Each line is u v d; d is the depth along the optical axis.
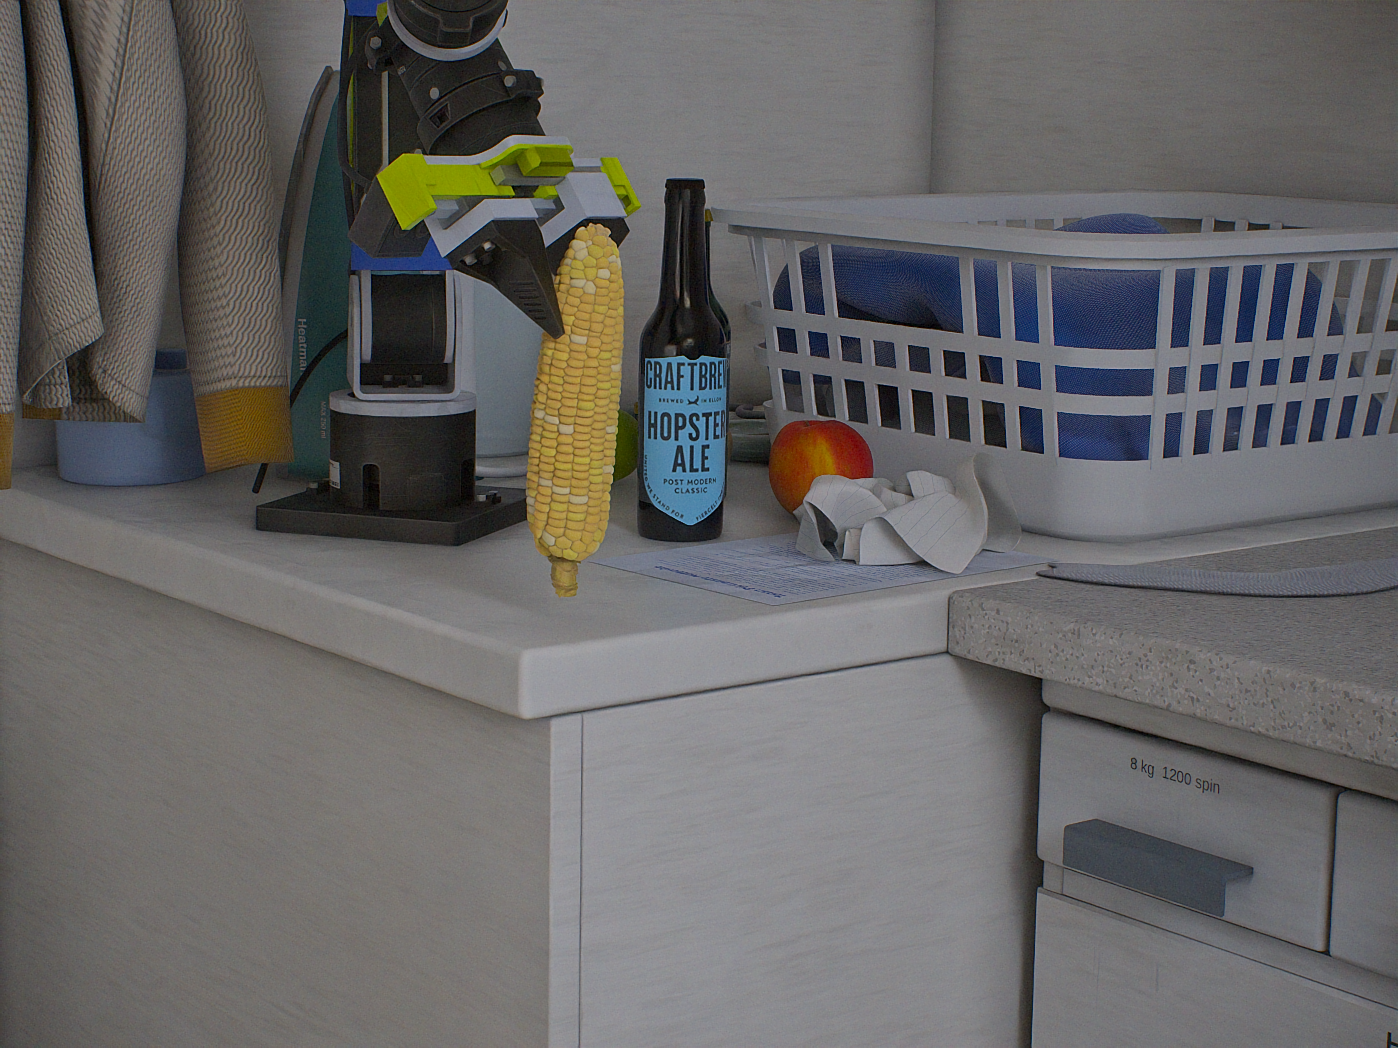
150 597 1.802
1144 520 1.777
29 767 1.976
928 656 1.615
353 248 1.734
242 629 1.708
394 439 1.759
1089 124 2.368
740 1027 1.562
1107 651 1.517
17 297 1.712
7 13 1.683
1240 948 1.552
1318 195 2.182
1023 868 1.687
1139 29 2.314
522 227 1.435
